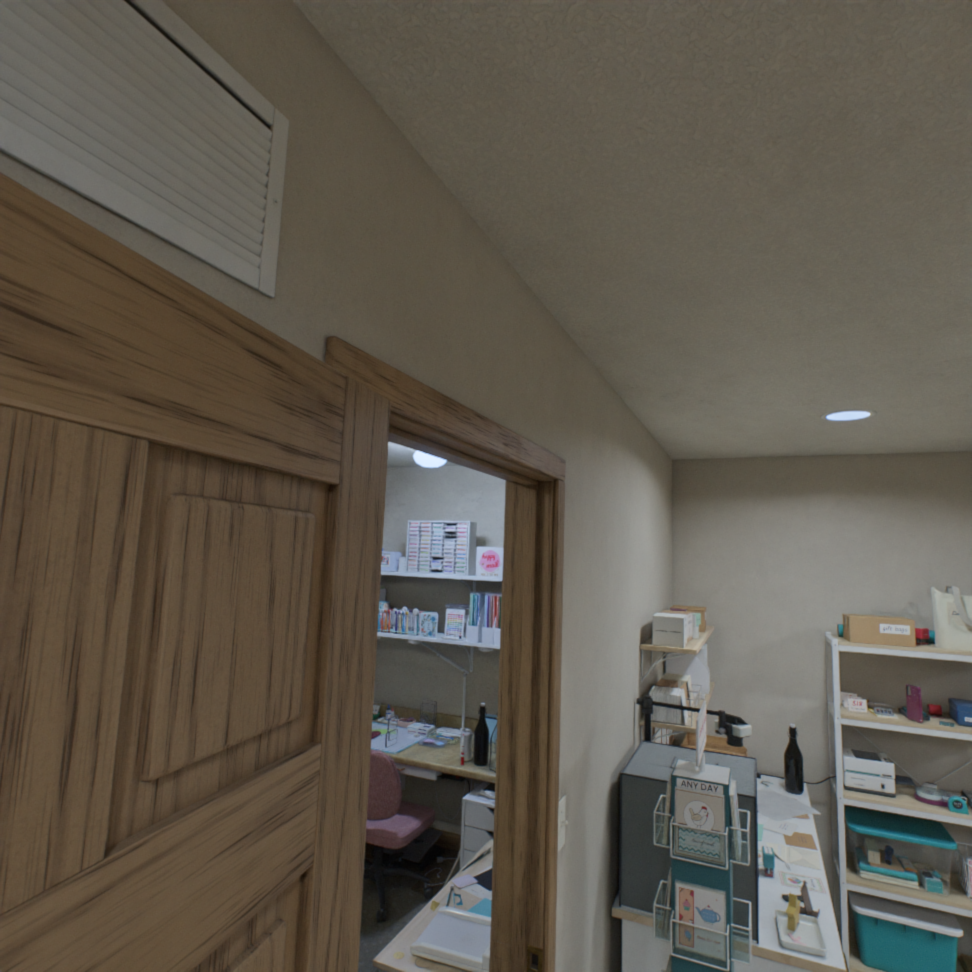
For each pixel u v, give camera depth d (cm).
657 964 186.3
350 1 66.7
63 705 33.5
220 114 56.9
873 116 80.7
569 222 109.1
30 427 31.7
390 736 370.8
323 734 59.3
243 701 48.4
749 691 328.2
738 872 180.5
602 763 190.3
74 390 34.1
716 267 123.7
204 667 44.2
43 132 42.7
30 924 31.8
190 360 42.5
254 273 60.3
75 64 44.8
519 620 147.9
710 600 342.0
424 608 414.1
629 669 232.1
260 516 50.4
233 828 46.9
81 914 34.6
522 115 83.0
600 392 196.5
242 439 47.8
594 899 178.4
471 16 68.0
